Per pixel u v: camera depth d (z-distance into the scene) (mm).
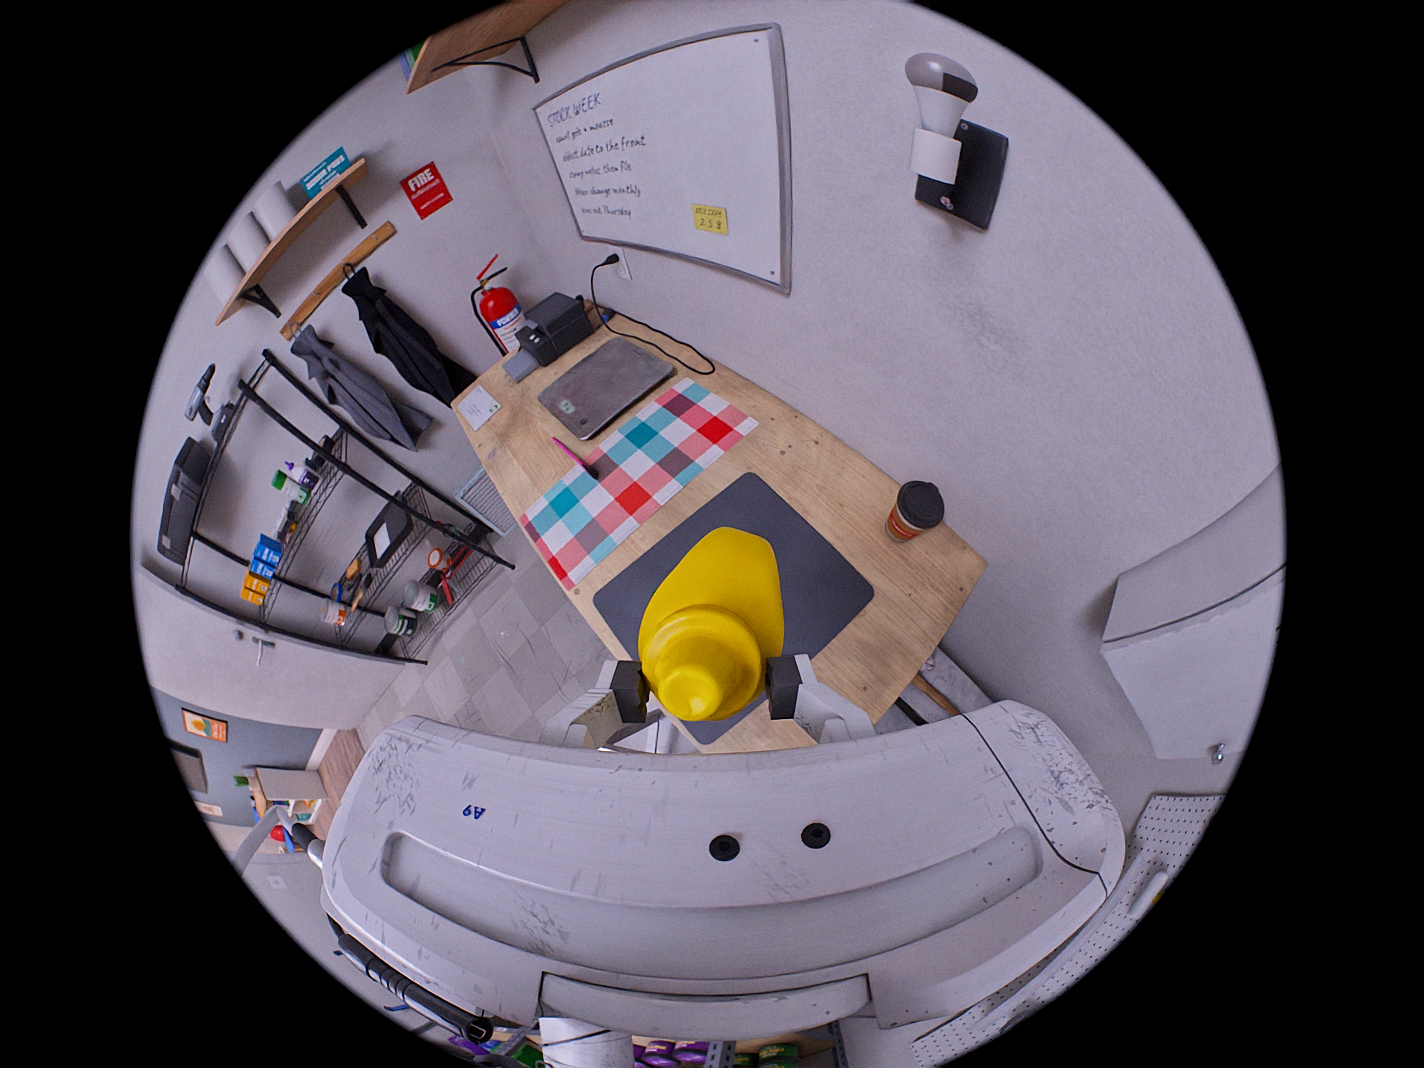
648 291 794
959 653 896
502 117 352
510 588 1670
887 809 53
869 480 667
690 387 812
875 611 574
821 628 573
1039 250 160
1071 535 357
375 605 1398
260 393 414
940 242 251
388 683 1509
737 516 667
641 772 67
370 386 779
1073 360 216
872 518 637
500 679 1495
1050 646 517
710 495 696
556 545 698
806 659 115
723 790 63
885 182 230
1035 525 418
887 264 333
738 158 306
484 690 1481
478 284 913
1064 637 465
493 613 1630
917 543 607
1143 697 185
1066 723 558
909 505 512
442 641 1605
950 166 119
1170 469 147
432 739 67
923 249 276
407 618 1414
